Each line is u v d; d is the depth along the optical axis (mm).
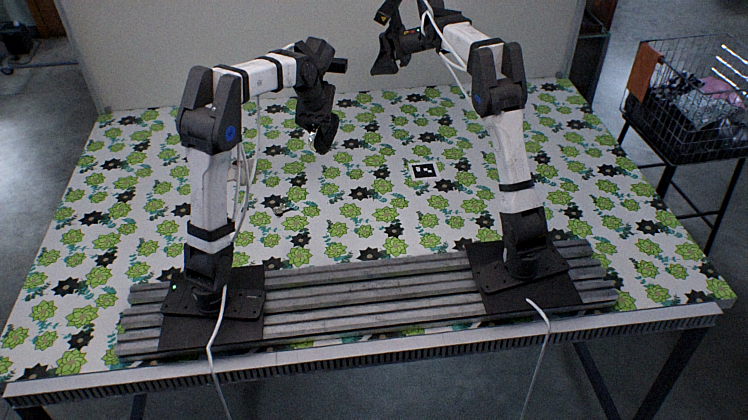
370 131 1676
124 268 1280
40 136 3303
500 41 1096
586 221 1372
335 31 1703
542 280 1174
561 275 1184
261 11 1635
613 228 1353
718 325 2237
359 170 1536
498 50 1090
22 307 1201
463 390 2043
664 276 1238
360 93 1840
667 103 2085
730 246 2558
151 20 1613
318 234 1353
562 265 1191
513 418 1960
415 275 1230
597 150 1588
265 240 1340
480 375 2087
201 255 1049
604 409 1770
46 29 4250
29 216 2782
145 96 1765
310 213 1409
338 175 1521
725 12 4455
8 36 3991
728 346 2164
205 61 1714
